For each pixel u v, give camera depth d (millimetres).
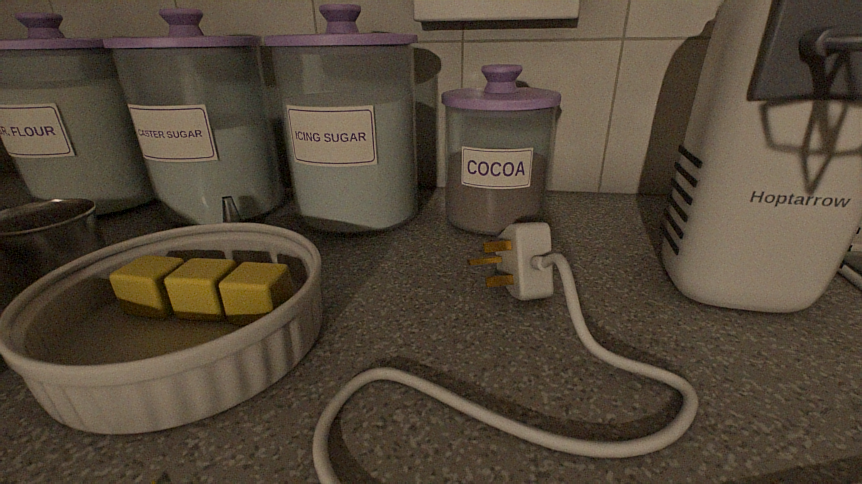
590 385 213
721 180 238
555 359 231
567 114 443
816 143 214
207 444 185
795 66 200
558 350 237
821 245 235
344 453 180
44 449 184
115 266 270
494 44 425
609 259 333
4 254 285
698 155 252
